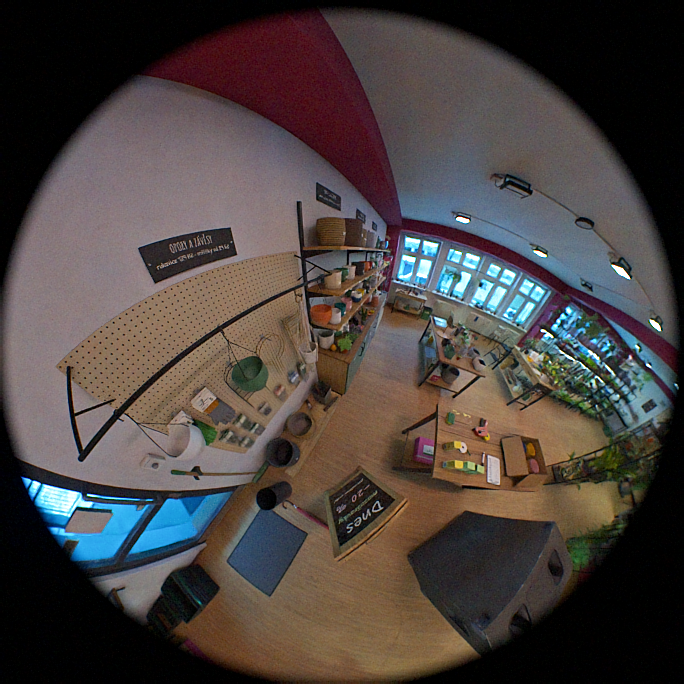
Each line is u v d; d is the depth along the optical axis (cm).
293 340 96.2
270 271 62.7
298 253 77.3
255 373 50.9
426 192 97.1
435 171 54.2
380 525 35.4
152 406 23.7
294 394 138.5
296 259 75.8
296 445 120.1
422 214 181.0
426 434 142.4
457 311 345.4
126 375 15.3
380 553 46.8
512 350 168.3
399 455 126.7
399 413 169.6
